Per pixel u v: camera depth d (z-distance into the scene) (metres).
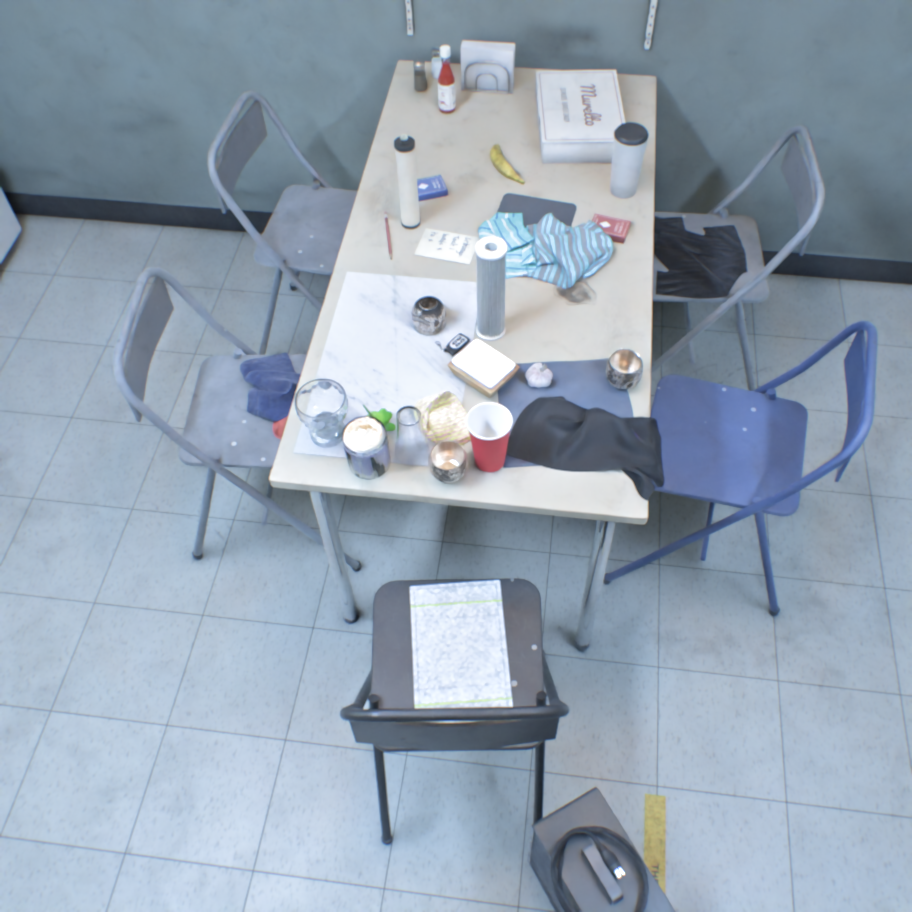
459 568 2.604
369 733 1.644
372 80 2.877
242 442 2.300
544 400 1.972
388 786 2.253
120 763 2.292
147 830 2.199
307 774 2.272
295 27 2.768
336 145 3.086
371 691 1.921
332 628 2.500
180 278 3.299
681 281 2.616
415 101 2.652
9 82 3.049
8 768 2.287
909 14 2.513
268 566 2.613
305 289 2.706
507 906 2.095
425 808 2.222
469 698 1.905
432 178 2.418
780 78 2.705
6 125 3.191
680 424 2.321
